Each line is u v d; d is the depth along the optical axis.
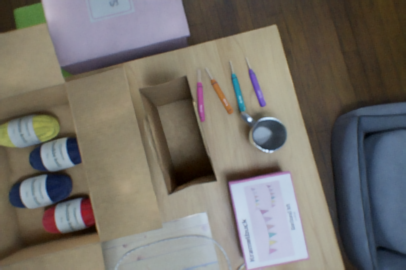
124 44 1.033
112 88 0.684
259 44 0.862
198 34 1.667
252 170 0.838
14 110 0.799
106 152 0.678
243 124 0.847
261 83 0.854
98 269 0.661
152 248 0.826
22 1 1.698
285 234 0.741
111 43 1.034
